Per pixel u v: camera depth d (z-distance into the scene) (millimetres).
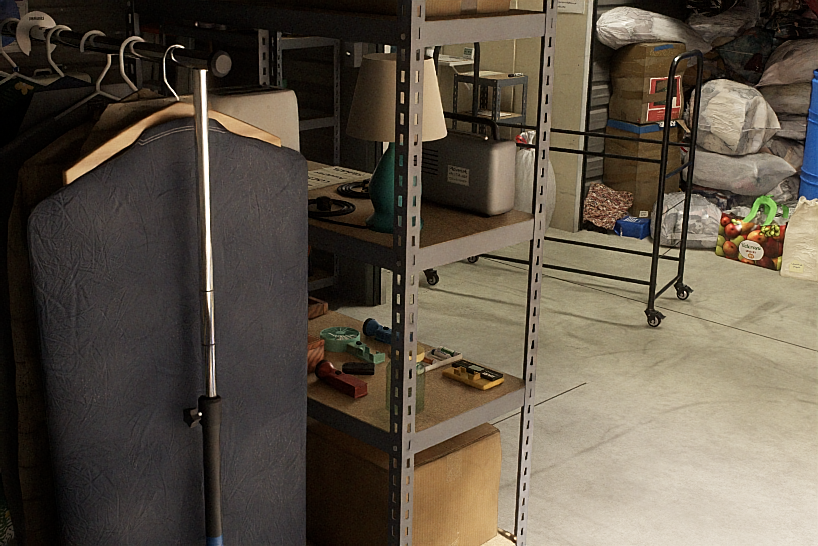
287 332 2222
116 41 2032
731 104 6892
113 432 1978
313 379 2529
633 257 6588
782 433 4349
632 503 3801
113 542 2026
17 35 2212
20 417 2023
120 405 1980
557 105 6968
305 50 5628
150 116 1916
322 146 5681
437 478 2448
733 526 3670
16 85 2328
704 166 7054
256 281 2144
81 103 2106
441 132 2219
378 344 2744
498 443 2587
